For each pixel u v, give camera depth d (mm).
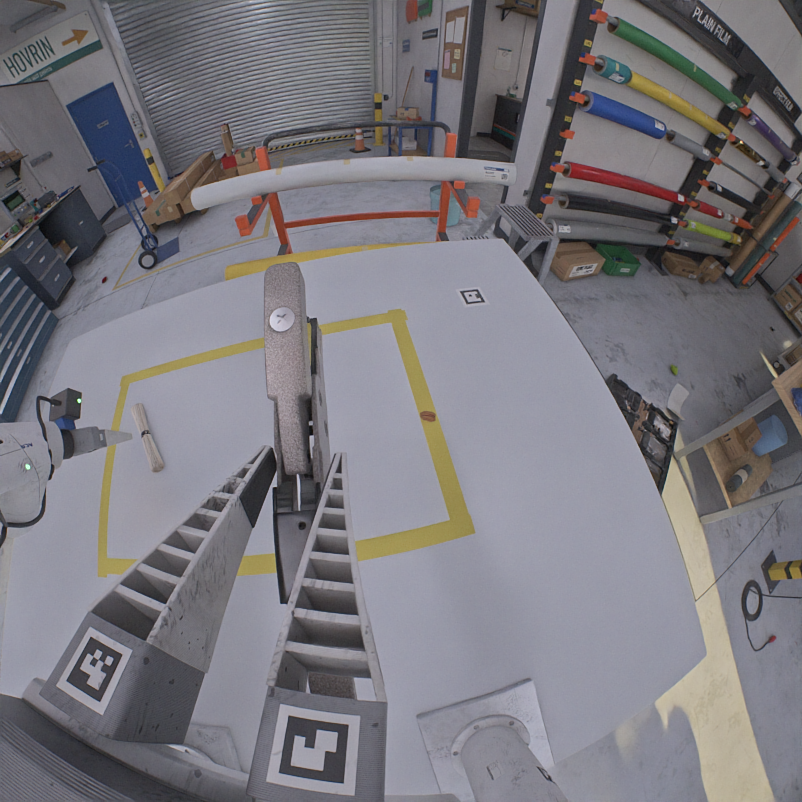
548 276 2055
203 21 1680
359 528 451
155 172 2928
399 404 566
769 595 793
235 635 344
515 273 784
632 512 453
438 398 574
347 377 595
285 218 2461
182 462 490
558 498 475
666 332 1836
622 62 864
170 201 2231
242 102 2941
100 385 574
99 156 2544
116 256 2414
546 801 111
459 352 632
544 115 1254
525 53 2922
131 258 2332
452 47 1688
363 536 444
